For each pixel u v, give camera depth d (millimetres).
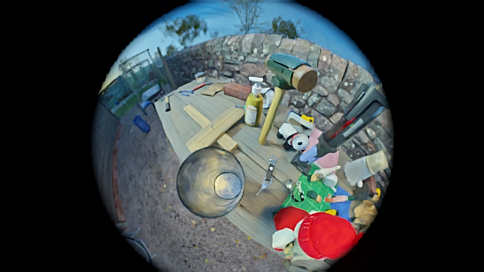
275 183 282
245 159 327
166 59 1808
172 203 829
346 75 243
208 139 324
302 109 699
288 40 358
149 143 1282
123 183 780
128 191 742
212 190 240
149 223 595
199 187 163
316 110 598
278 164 318
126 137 1351
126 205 602
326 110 505
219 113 453
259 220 219
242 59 687
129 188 775
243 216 226
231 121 373
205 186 198
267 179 279
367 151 346
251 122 377
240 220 219
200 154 136
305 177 286
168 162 1121
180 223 709
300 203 237
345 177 269
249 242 658
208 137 329
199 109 476
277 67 115
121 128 1552
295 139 278
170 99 573
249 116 352
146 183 898
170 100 564
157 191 873
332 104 457
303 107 678
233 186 274
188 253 502
